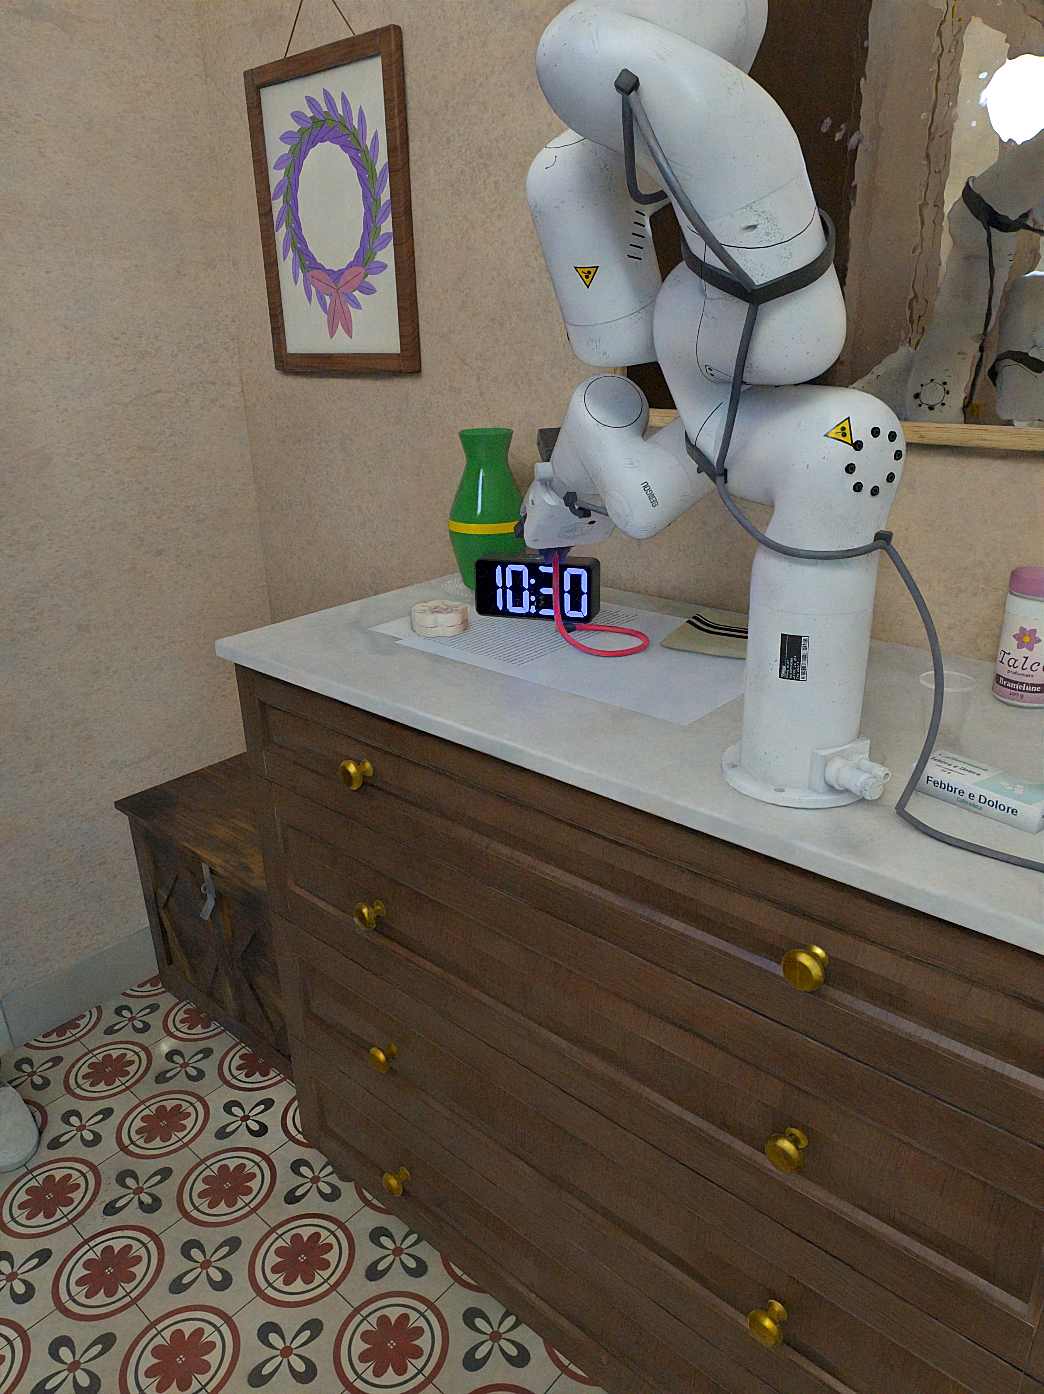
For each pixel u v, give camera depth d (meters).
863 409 0.665
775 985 0.788
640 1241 1.022
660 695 0.995
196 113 1.711
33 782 1.766
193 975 1.892
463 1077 1.153
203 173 1.745
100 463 1.726
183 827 1.750
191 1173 1.567
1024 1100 0.669
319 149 1.552
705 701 0.977
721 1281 0.943
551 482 0.977
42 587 1.699
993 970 0.657
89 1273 1.402
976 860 0.685
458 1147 1.201
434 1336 1.305
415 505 1.665
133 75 1.616
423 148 1.425
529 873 0.954
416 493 1.654
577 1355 1.159
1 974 1.802
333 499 1.812
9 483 1.619
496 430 1.377
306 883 1.272
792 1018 0.786
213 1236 1.457
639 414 0.869
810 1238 0.844
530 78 1.271
